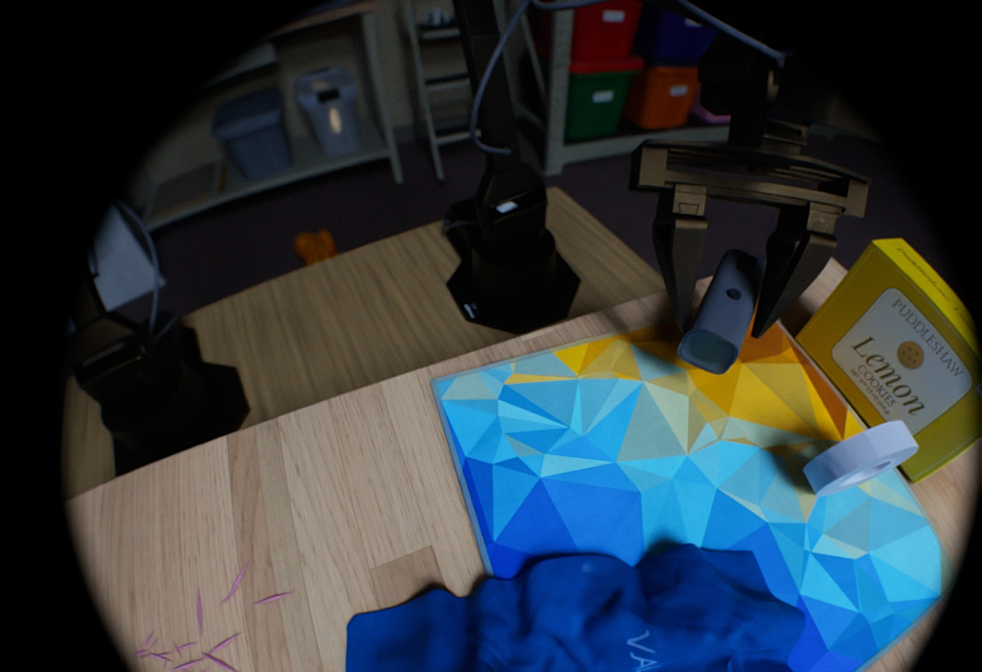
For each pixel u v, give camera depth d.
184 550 0.252
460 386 0.321
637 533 0.262
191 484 0.278
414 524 0.267
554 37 1.616
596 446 0.295
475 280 0.627
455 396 0.316
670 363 0.336
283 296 0.646
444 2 1.856
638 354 0.340
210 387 0.531
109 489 0.272
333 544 0.259
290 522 0.266
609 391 0.320
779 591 0.241
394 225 1.933
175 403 0.447
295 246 1.702
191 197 1.767
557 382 0.324
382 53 1.971
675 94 2.103
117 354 0.403
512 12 2.026
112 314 0.386
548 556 0.254
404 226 1.928
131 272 1.583
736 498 0.274
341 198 2.076
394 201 2.049
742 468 0.286
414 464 0.289
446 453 0.294
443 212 1.990
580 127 2.095
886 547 0.254
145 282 1.657
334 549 0.257
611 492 0.276
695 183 0.225
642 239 1.890
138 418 0.426
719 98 0.221
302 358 0.577
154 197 1.842
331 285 0.659
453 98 2.333
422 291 0.651
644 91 2.095
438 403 0.313
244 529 0.262
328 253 1.698
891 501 0.272
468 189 2.108
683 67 1.919
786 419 0.308
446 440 0.300
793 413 0.311
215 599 0.237
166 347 0.520
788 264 0.245
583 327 0.360
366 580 0.247
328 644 0.227
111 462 0.484
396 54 2.004
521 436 0.298
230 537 0.259
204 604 0.235
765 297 0.270
